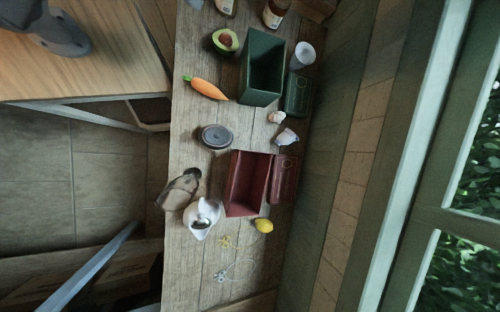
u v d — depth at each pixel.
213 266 0.478
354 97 0.359
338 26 0.440
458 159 0.245
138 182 1.053
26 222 0.876
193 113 0.373
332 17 0.465
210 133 0.322
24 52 0.287
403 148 0.250
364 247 0.295
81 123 0.886
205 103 0.379
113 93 0.347
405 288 0.292
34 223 0.890
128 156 1.002
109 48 0.331
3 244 0.857
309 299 0.441
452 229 0.241
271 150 0.479
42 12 0.241
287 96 0.430
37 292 0.686
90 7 0.309
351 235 0.339
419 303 0.841
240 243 0.501
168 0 0.467
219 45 0.328
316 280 0.428
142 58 0.355
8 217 0.844
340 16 0.434
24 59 0.289
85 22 0.310
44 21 0.248
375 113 0.313
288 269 0.570
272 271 0.584
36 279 0.745
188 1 0.174
